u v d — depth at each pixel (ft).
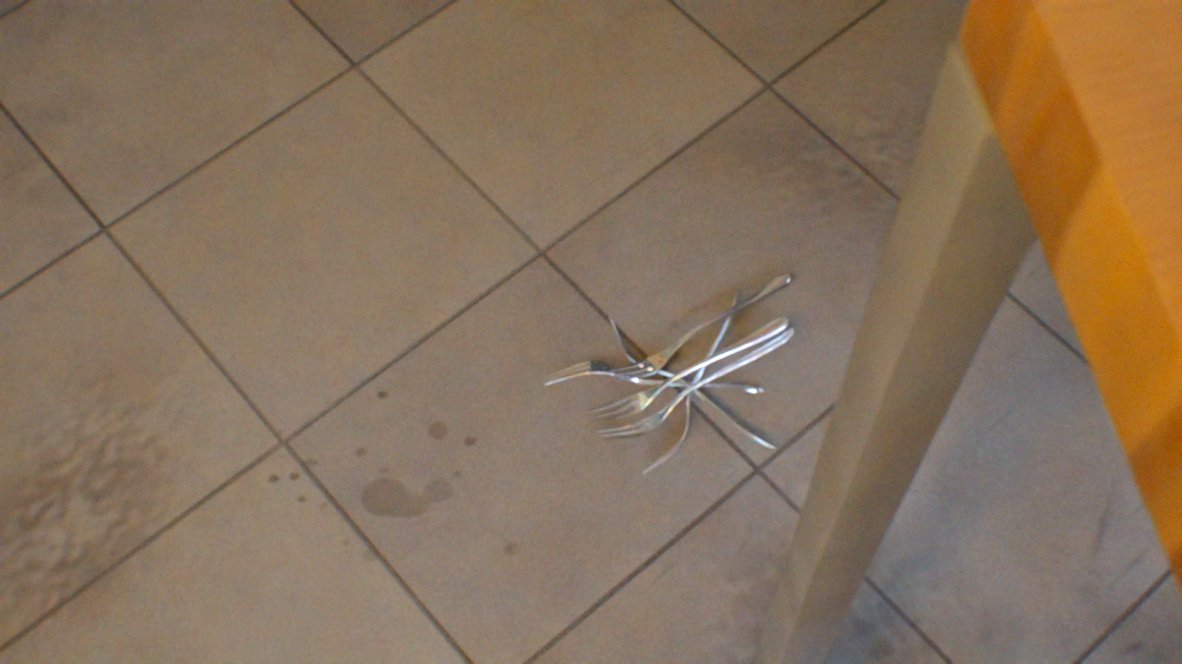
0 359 4.288
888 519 1.570
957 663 3.849
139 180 4.575
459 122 4.667
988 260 1.036
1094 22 0.765
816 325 4.318
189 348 4.299
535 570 3.976
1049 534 4.012
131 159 4.612
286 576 3.974
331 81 4.747
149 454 4.144
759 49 4.793
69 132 4.662
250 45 4.818
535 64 4.772
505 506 4.062
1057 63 0.759
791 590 1.887
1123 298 0.730
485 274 4.407
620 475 4.102
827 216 4.493
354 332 4.320
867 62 4.765
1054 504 4.052
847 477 1.430
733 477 4.097
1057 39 0.762
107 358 4.286
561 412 4.194
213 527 4.041
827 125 4.650
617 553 3.997
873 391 1.263
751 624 3.902
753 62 4.768
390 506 4.065
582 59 4.780
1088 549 3.991
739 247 4.444
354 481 4.101
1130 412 0.748
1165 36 0.760
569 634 3.893
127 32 4.847
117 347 4.303
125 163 4.605
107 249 4.459
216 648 3.884
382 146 4.627
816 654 2.116
